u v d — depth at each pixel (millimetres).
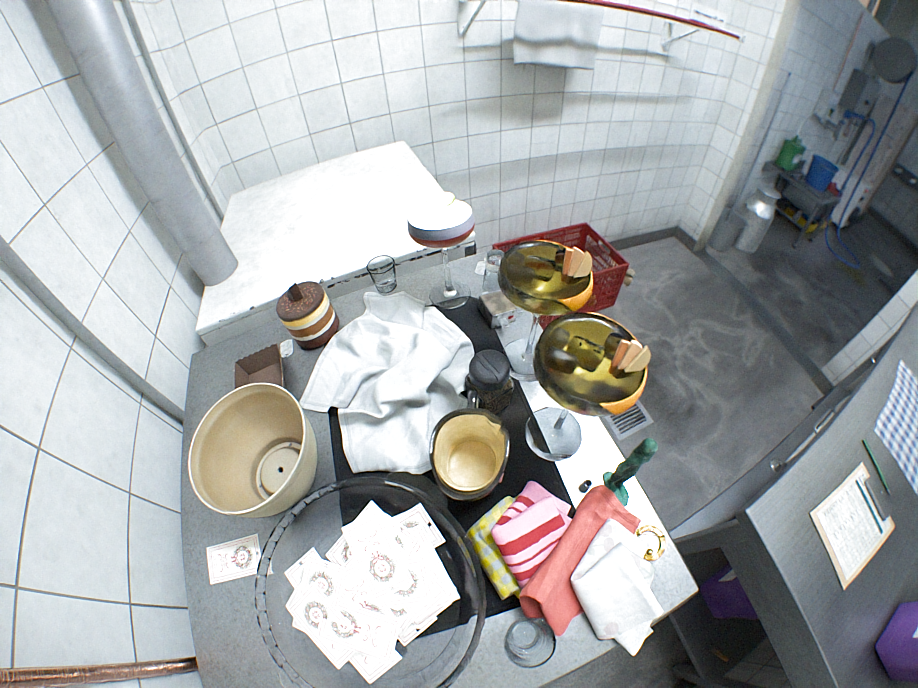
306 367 521
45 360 234
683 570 331
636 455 321
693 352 1694
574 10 818
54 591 155
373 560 329
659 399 1543
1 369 169
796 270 2126
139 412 396
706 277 2046
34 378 213
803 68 1336
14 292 195
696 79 1306
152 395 419
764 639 759
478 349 527
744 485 1036
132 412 380
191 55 633
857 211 2305
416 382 443
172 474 429
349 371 493
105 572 229
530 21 827
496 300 544
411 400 467
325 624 294
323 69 863
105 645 178
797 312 1859
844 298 1951
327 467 426
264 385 382
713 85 1355
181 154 671
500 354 411
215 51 663
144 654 219
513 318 550
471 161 1354
